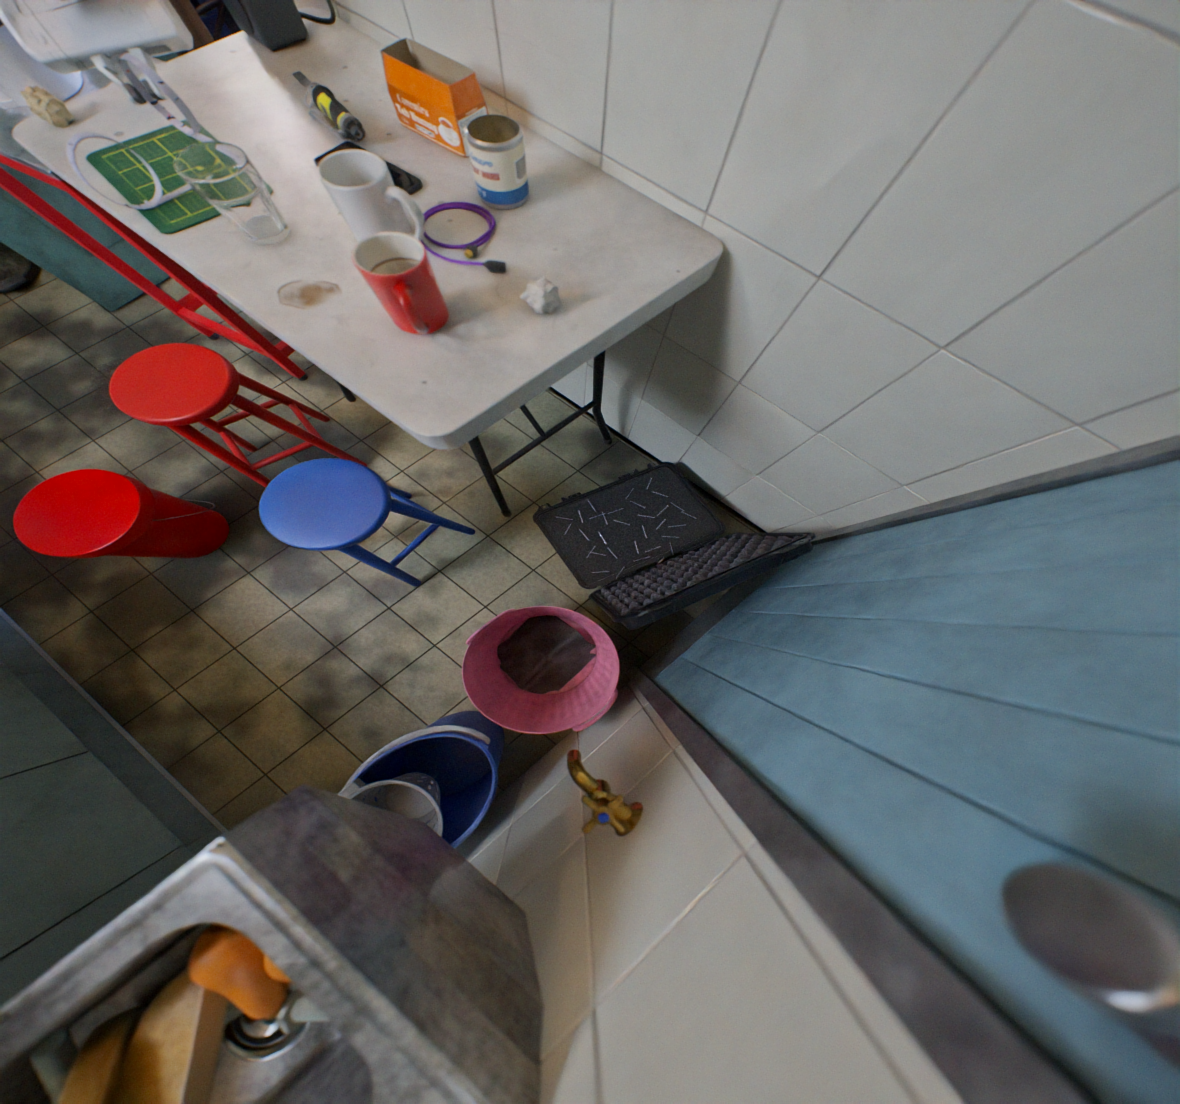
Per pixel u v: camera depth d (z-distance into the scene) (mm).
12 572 1138
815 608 659
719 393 831
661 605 708
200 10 1238
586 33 460
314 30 643
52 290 1373
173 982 359
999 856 223
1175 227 321
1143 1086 141
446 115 538
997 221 380
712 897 342
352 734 1057
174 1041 336
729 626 879
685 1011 279
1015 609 367
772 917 294
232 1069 367
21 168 713
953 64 323
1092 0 269
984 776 263
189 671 1085
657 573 961
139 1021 373
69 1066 323
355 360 496
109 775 881
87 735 977
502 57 541
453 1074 276
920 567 544
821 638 562
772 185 469
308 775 1031
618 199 572
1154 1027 127
